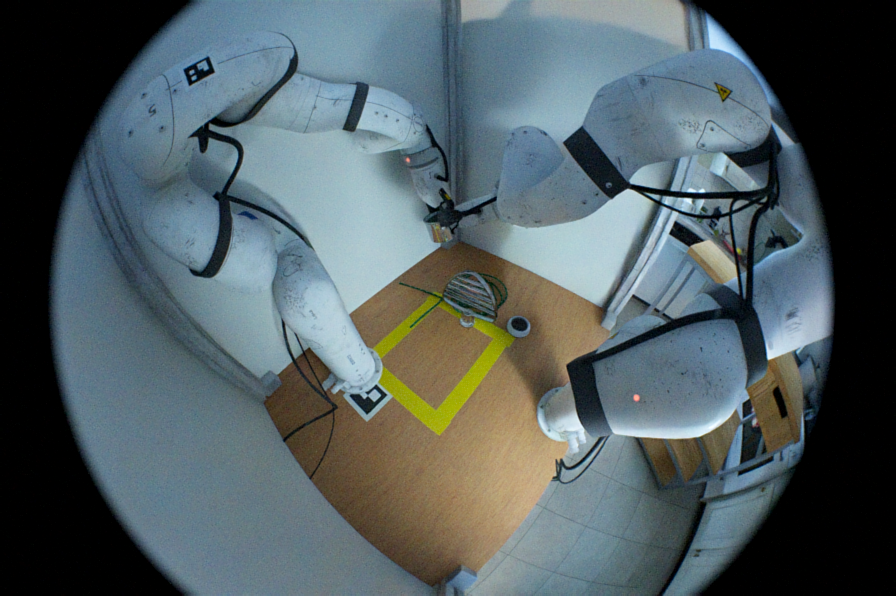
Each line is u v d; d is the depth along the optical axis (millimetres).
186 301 232
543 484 313
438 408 441
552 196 179
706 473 453
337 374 417
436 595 139
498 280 692
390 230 600
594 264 550
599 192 155
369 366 462
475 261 766
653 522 432
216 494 92
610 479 739
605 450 864
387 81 333
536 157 213
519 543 600
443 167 630
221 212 151
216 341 311
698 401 70
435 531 265
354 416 425
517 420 413
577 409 183
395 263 684
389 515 285
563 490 765
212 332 298
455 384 478
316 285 268
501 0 179
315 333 302
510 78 360
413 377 491
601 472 783
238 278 187
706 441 383
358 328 587
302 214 379
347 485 321
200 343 253
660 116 68
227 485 119
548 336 551
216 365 293
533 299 641
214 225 145
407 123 267
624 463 778
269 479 208
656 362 110
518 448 372
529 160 215
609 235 471
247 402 345
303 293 255
